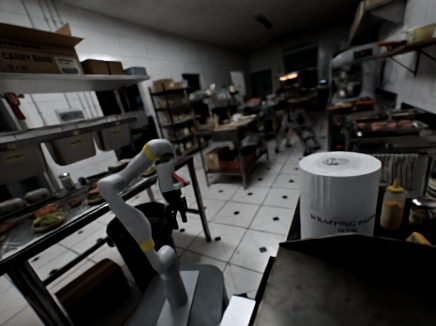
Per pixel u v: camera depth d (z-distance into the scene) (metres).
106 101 5.679
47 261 2.013
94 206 0.971
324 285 0.346
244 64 8.845
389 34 2.313
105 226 2.457
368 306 0.304
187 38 5.387
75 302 1.224
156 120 4.506
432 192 0.808
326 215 0.548
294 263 0.399
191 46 5.545
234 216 2.149
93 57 3.298
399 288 0.321
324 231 0.570
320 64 8.061
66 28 1.117
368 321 0.287
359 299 0.315
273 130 4.914
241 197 2.517
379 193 0.928
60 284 1.680
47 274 1.830
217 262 1.583
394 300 0.307
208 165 2.976
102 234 2.295
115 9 3.322
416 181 1.446
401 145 1.766
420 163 1.391
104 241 1.600
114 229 1.377
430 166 1.110
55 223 0.817
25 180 3.472
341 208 0.519
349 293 0.326
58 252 2.123
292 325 0.298
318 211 0.562
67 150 1.095
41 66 0.991
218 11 4.134
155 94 4.435
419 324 0.274
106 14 3.424
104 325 1.271
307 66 8.268
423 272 0.326
